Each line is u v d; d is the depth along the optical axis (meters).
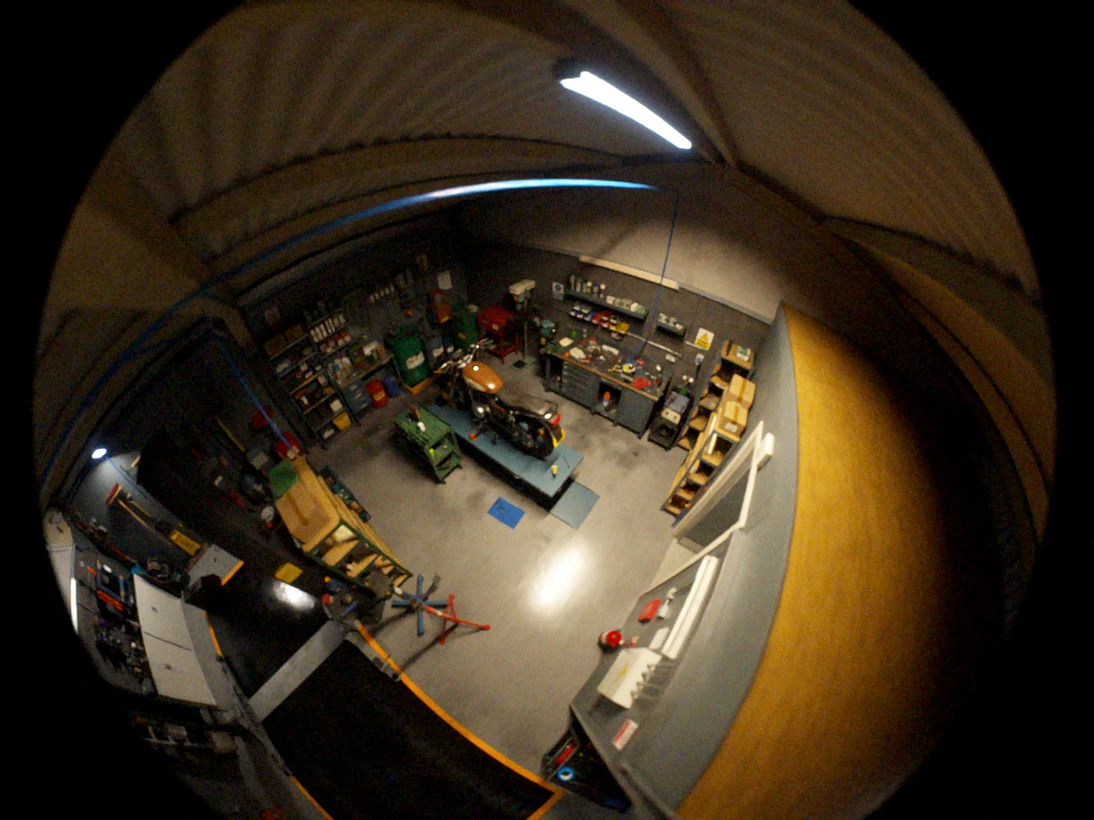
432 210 4.167
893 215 0.487
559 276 4.339
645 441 4.414
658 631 1.571
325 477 2.811
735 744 0.377
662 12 0.215
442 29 0.288
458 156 1.322
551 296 4.674
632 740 0.663
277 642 1.997
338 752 1.268
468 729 1.810
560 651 2.460
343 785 0.948
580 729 1.852
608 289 3.986
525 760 1.598
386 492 3.689
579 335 4.784
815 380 1.531
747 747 0.356
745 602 0.860
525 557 3.195
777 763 0.273
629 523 3.495
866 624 0.503
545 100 0.950
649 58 0.354
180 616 1.473
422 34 0.295
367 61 0.313
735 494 2.299
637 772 0.523
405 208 3.084
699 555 1.777
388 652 2.287
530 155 1.720
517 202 3.841
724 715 0.465
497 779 1.414
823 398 1.400
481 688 2.146
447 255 4.956
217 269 1.086
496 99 0.845
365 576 2.411
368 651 2.170
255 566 1.236
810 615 0.610
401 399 4.968
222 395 2.546
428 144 1.133
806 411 1.308
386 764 1.334
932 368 1.420
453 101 0.790
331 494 2.290
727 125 1.044
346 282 3.626
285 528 3.098
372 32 0.213
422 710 1.892
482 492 3.776
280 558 1.424
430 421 3.484
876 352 1.992
